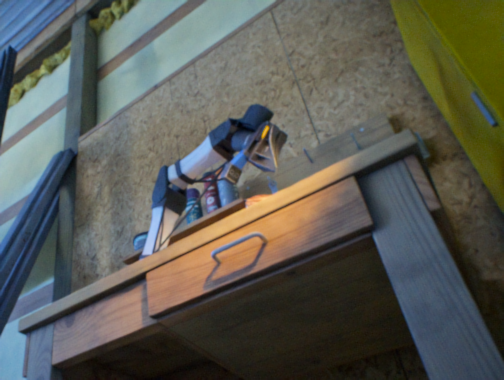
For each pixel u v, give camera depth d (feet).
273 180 5.541
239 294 3.088
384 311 3.370
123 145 8.223
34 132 11.909
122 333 3.497
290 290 3.079
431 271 2.370
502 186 3.558
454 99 3.809
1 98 10.513
